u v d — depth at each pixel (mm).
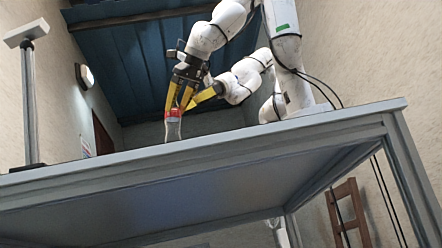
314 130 715
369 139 737
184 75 1188
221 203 1332
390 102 725
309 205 3216
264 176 1055
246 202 1431
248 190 1206
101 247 1692
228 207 1454
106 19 3148
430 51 1450
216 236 4838
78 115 2943
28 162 709
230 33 1150
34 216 931
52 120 2279
